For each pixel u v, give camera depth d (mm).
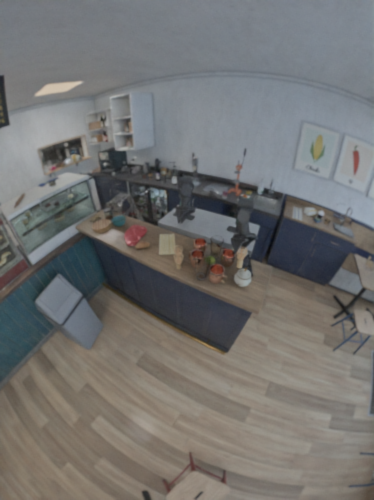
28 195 1366
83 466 688
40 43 445
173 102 2343
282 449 819
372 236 1777
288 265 2379
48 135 2519
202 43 917
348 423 783
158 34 750
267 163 2241
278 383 1350
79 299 1443
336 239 1775
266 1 263
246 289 1033
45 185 1538
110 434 1003
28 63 620
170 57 1270
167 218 1627
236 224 1411
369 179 1479
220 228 1501
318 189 2021
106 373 1473
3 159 1958
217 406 1251
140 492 573
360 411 822
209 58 1276
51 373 1365
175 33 747
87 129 3157
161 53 1146
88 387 1332
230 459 837
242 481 639
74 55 819
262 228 2224
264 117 1882
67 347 1634
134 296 2021
